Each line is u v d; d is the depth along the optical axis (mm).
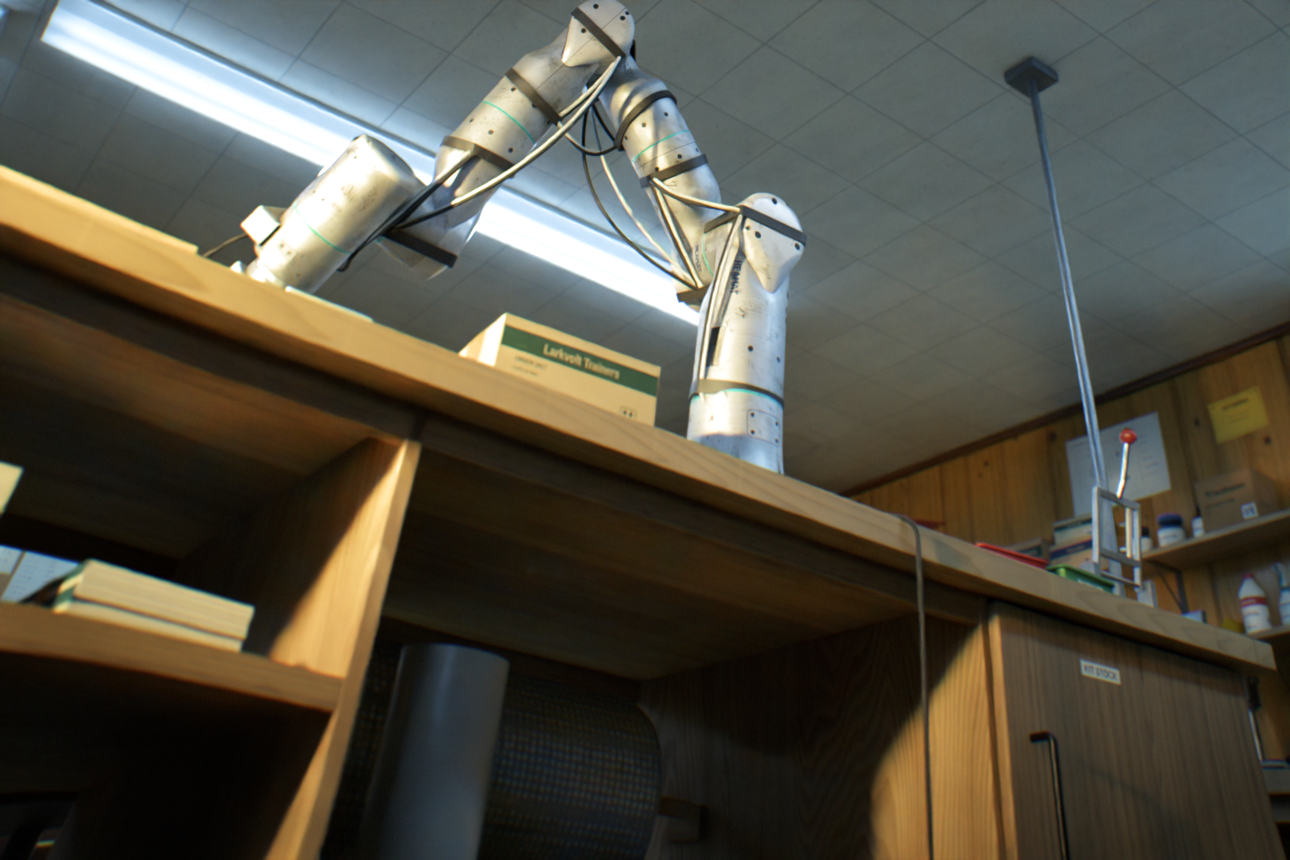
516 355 1141
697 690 1718
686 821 1575
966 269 3544
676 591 1444
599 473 1134
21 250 877
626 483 1148
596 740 1443
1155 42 2716
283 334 954
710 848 1527
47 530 1412
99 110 3152
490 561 1394
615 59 1611
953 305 3717
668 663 1739
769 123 3039
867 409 4348
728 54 2833
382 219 1382
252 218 1343
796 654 1591
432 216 1436
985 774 1254
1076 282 3564
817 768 1453
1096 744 1355
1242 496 3348
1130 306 3657
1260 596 3201
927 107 2950
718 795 1568
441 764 1014
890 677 1436
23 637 759
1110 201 3223
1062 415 4223
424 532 1325
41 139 3280
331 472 1147
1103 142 3020
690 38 2795
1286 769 2405
